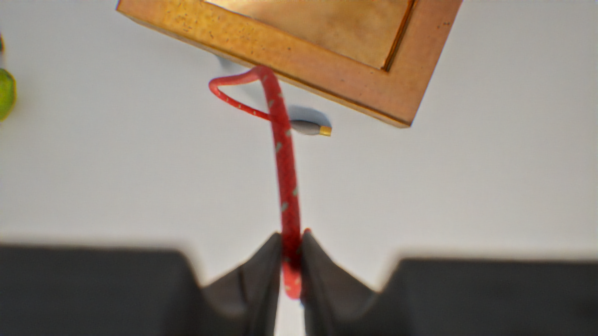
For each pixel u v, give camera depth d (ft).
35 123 1.366
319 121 1.316
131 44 1.335
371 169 1.316
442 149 1.300
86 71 1.347
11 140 1.374
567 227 1.293
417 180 1.310
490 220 1.304
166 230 1.362
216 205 1.349
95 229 1.375
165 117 1.342
